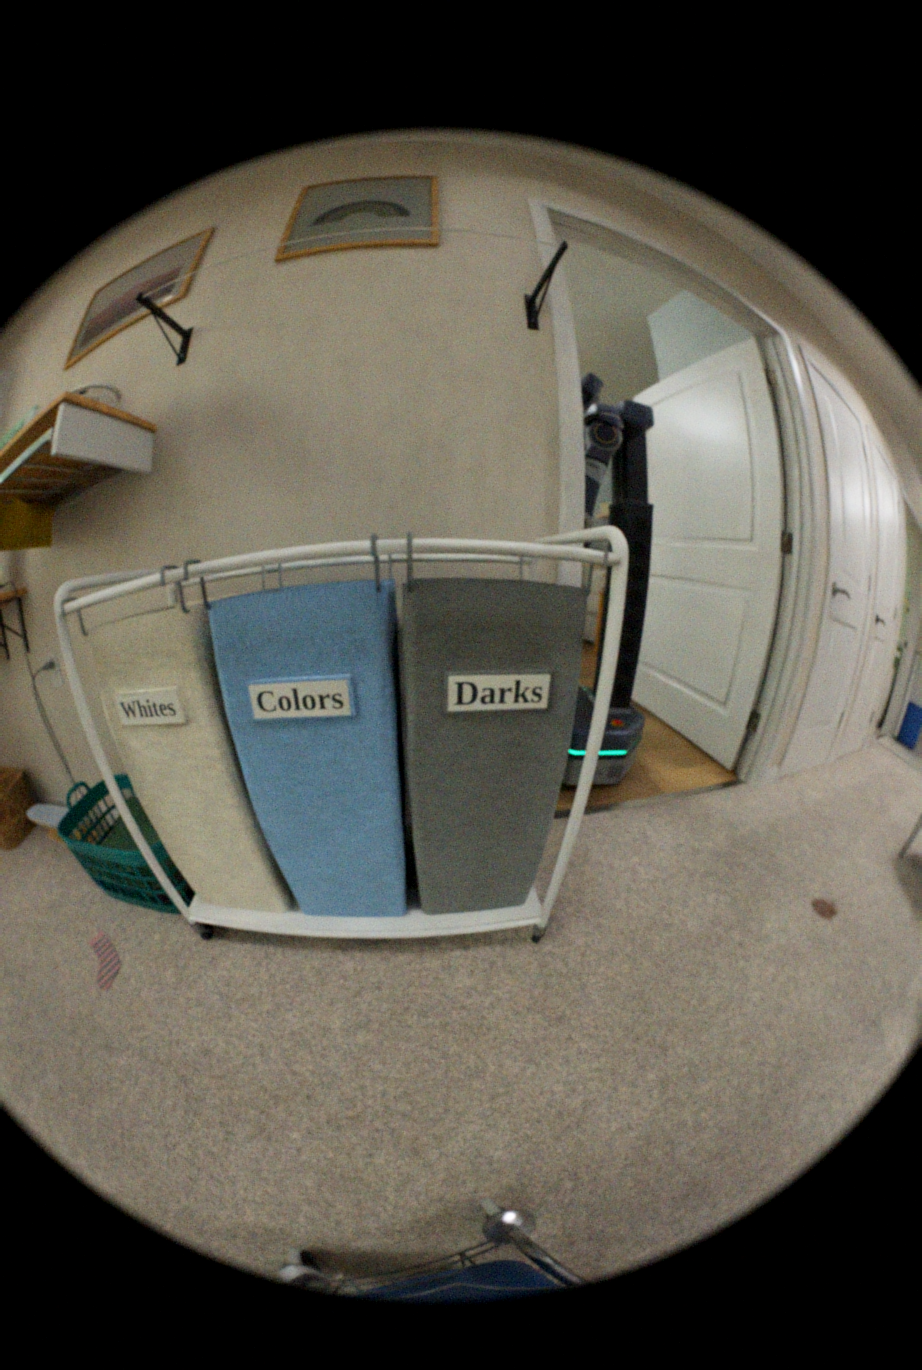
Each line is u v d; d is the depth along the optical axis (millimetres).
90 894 598
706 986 455
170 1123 176
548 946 642
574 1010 491
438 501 623
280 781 452
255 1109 276
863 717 1095
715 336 599
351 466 575
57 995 281
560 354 462
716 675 1275
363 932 579
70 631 610
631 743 1122
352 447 558
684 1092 258
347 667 395
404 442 563
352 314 402
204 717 404
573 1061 391
